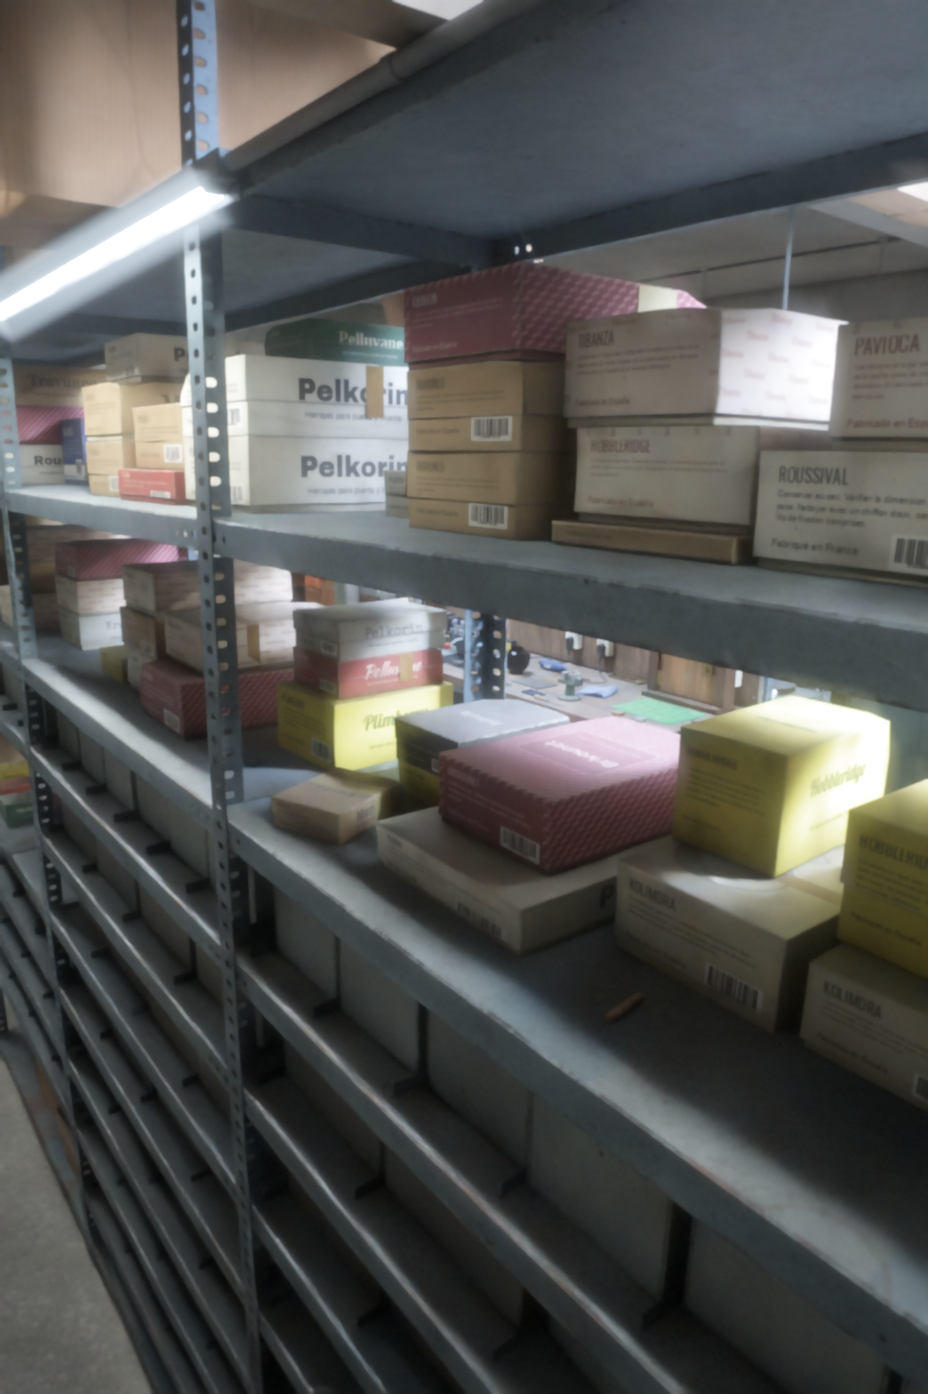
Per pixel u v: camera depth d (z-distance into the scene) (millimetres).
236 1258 1269
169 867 1295
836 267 4963
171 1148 1476
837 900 674
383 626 1181
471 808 857
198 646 1301
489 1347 776
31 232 1079
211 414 948
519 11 484
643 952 735
